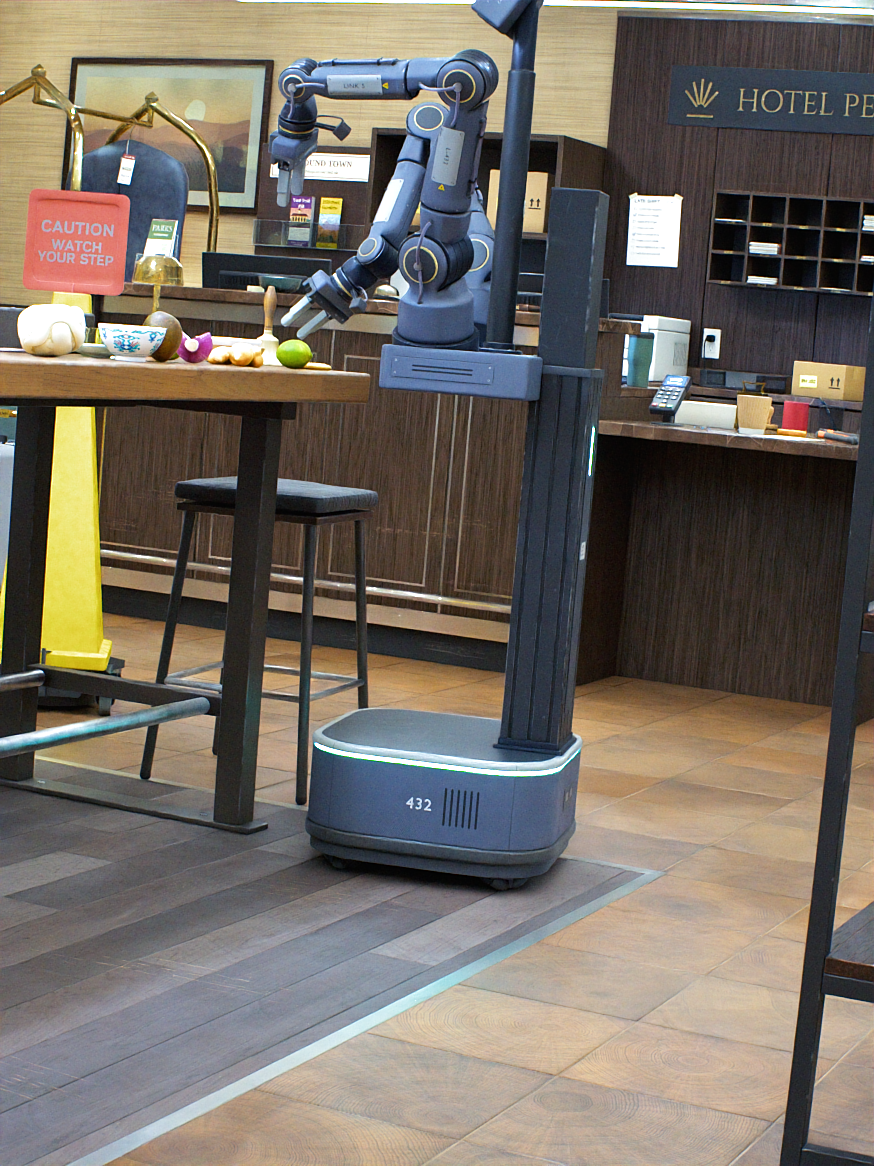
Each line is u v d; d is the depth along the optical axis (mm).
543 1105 2998
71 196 5593
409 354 4060
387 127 9489
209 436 7267
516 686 4229
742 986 3656
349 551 7078
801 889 4376
